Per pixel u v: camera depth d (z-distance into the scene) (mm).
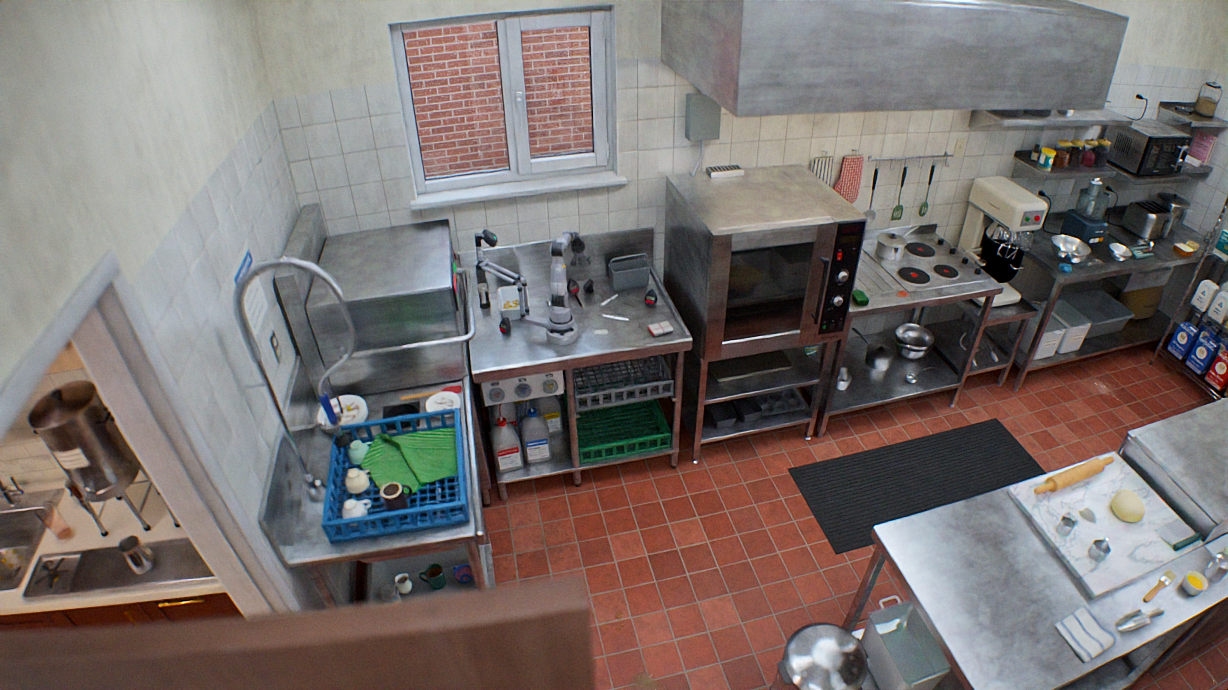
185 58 1721
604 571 3046
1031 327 3903
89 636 607
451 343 2640
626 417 3668
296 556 2081
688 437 3766
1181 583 1808
